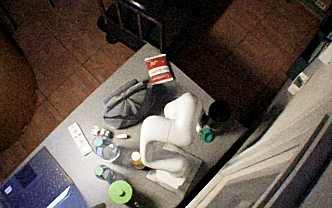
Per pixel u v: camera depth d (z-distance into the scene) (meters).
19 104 1.935
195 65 2.323
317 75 0.834
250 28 2.442
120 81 1.469
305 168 0.283
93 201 1.280
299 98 0.844
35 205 1.249
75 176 1.316
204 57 2.346
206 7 2.160
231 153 1.622
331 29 1.566
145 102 1.288
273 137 0.635
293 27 2.457
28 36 2.420
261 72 2.308
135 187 1.304
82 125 1.395
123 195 1.144
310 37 2.427
